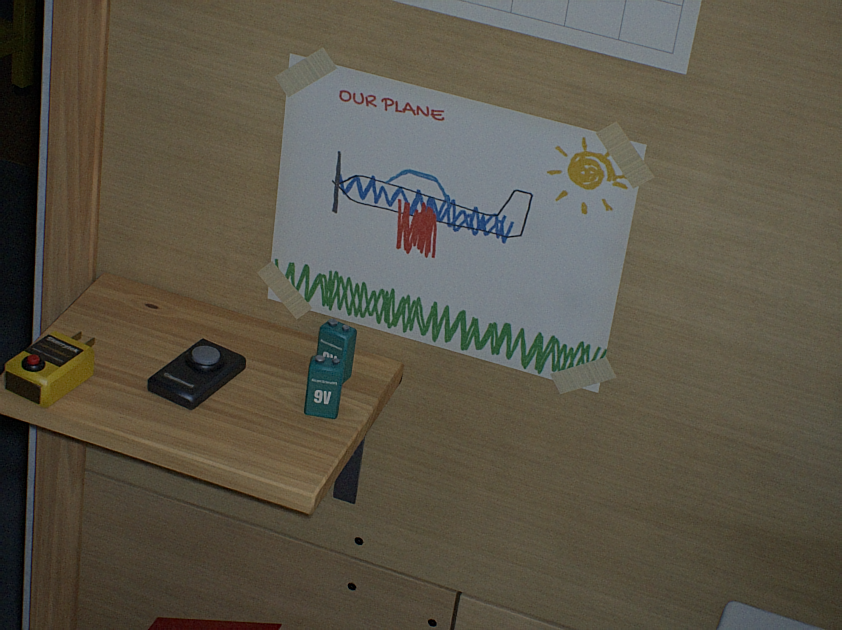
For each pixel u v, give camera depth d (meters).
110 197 1.661
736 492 1.589
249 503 1.763
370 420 1.576
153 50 1.581
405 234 1.580
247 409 1.553
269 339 1.639
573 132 1.490
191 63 1.575
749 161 1.455
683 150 1.469
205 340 1.600
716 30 1.418
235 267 1.651
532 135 1.502
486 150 1.521
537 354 1.590
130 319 1.638
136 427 1.516
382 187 1.567
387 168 1.558
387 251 1.593
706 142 1.460
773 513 1.587
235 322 1.654
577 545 1.665
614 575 1.666
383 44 1.511
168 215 1.650
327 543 1.754
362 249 1.600
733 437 1.567
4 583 2.897
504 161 1.521
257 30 1.542
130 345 1.607
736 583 1.629
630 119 1.472
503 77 1.490
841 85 1.406
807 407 1.533
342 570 1.763
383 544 1.734
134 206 1.657
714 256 1.500
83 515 1.836
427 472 1.682
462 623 1.744
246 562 1.796
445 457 1.669
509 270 1.563
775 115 1.432
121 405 1.537
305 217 1.604
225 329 1.643
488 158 1.524
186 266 1.667
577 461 1.626
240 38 1.550
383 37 1.508
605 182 1.500
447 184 1.547
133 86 1.603
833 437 1.537
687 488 1.603
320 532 1.751
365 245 1.597
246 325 1.652
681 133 1.463
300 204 1.600
